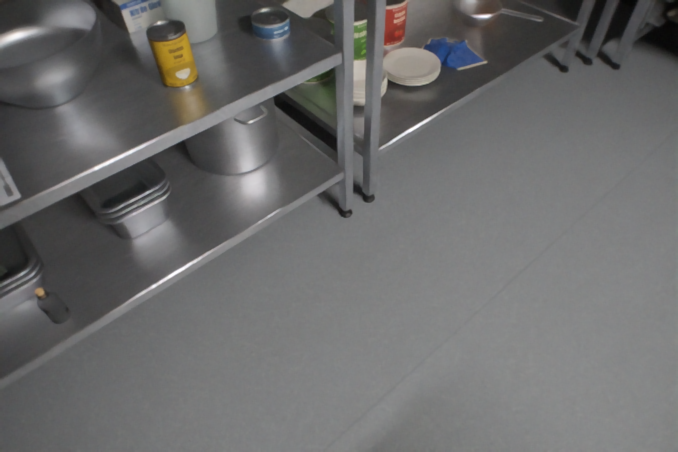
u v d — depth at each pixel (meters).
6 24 0.962
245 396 1.108
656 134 1.686
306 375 1.138
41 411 1.094
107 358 1.176
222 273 1.335
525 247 1.373
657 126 1.715
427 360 1.157
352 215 1.466
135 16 1.097
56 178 0.796
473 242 1.389
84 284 1.079
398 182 1.555
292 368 1.151
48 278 1.091
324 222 1.450
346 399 1.099
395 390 1.111
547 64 1.991
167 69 0.923
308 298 1.277
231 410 1.088
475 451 1.021
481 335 1.197
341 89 1.121
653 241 1.378
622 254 1.350
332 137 1.709
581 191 1.513
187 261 1.115
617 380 1.115
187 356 1.176
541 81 1.911
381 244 1.391
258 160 1.297
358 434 1.049
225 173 1.291
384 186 1.544
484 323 1.218
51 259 1.127
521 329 1.205
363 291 1.288
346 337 1.201
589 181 1.541
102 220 1.069
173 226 1.186
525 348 1.172
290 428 1.060
